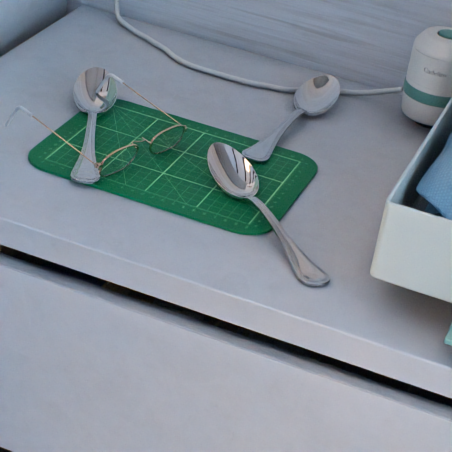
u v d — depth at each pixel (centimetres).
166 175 120.4
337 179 125.0
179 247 110.4
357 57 146.3
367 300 107.3
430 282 102.7
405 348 102.0
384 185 125.2
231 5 149.3
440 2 140.1
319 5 145.3
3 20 141.4
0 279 113.5
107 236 110.3
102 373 113.8
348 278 109.8
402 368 102.2
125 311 109.9
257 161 124.6
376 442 106.1
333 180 124.7
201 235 112.6
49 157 120.3
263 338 141.3
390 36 143.8
